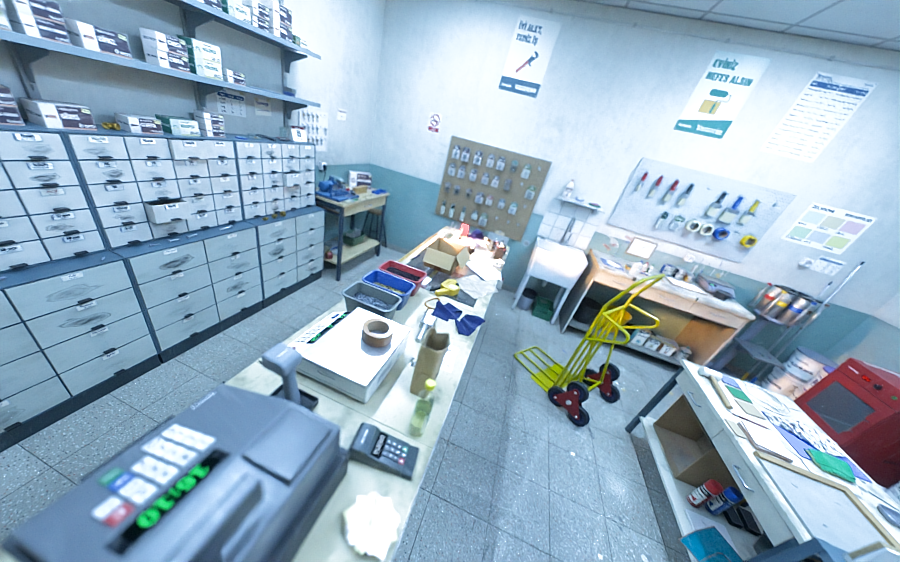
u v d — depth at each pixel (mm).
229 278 2065
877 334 2709
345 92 2942
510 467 1787
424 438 842
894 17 1821
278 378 904
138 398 1639
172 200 1722
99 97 1405
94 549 399
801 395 2624
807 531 1048
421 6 2942
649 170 2880
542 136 3071
